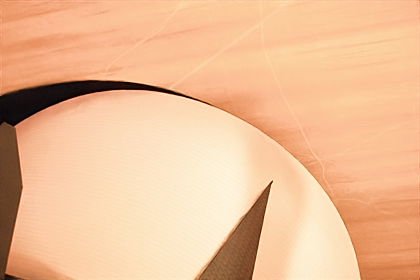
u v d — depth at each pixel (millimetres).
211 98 177
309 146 176
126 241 138
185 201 147
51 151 155
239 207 151
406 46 160
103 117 161
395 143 171
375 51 163
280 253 151
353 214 181
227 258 143
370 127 170
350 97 169
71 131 159
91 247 136
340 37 163
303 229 158
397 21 159
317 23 163
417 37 159
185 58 175
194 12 169
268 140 168
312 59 167
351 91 168
